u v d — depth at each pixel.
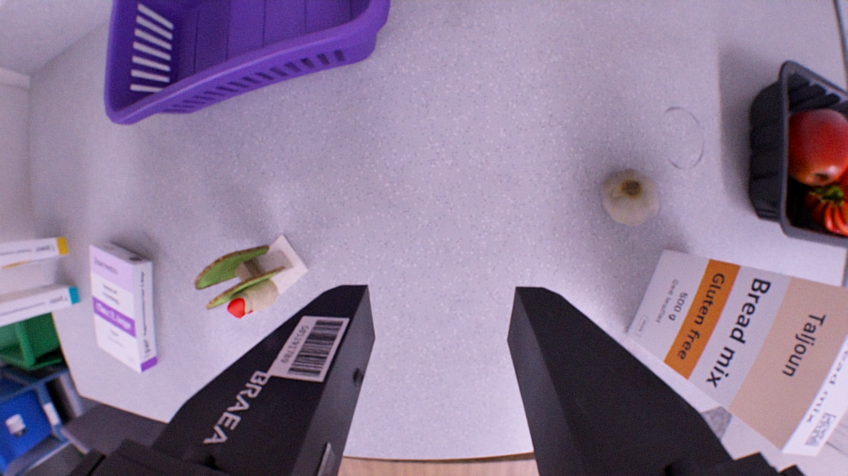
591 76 0.209
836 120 0.129
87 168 0.239
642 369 0.059
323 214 0.236
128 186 0.239
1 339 0.781
